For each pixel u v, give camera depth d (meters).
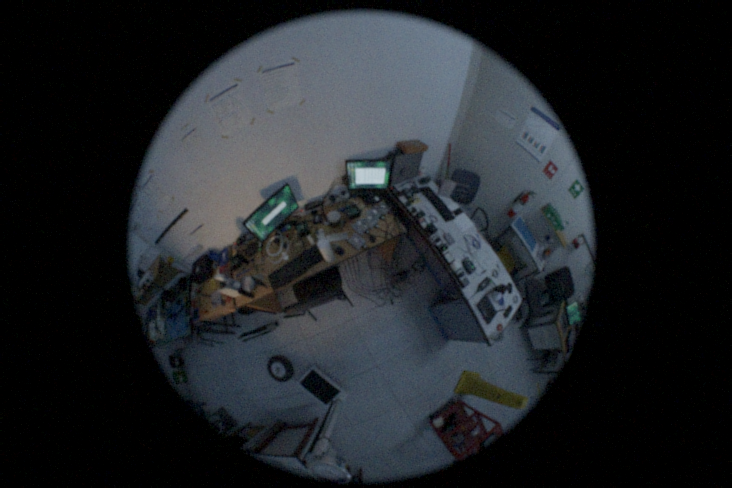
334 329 1.460
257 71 0.285
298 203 1.221
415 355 1.296
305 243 1.103
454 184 1.151
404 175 1.325
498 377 0.950
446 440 0.399
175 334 0.579
